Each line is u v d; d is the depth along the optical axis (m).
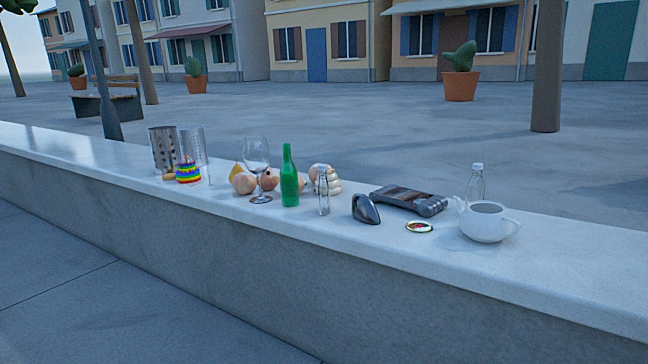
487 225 0.931
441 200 1.158
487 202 1.011
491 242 0.954
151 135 1.619
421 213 1.118
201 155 1.782
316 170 1.418
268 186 1.391
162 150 1.634
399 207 1.208
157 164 1.658
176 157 1.676
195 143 1.750
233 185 1.356
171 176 1.595
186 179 1.534
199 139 1.759
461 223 0.985
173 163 1.669
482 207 1.033
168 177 1.589
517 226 0.900
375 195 1.230
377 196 1.227
